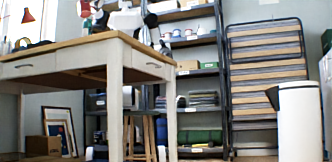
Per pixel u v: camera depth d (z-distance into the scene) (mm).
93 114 2961
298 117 1580
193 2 2701
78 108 2979
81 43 1122
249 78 2334
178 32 2761
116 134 1008
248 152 2561
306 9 2510
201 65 2568
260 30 2343
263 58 2322
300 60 2178
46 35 2740
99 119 3261
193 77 2857
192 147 2544
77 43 1122
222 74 2465
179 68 2676
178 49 2999
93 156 1921
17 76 1289
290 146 1594
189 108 2546
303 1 2529
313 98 1581
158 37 2326
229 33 2452
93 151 1912
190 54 2938
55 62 1189
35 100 2391
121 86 1065
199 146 2609
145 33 2829
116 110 1020
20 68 1286
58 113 2636
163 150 1923
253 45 2355
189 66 2641
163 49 2010
